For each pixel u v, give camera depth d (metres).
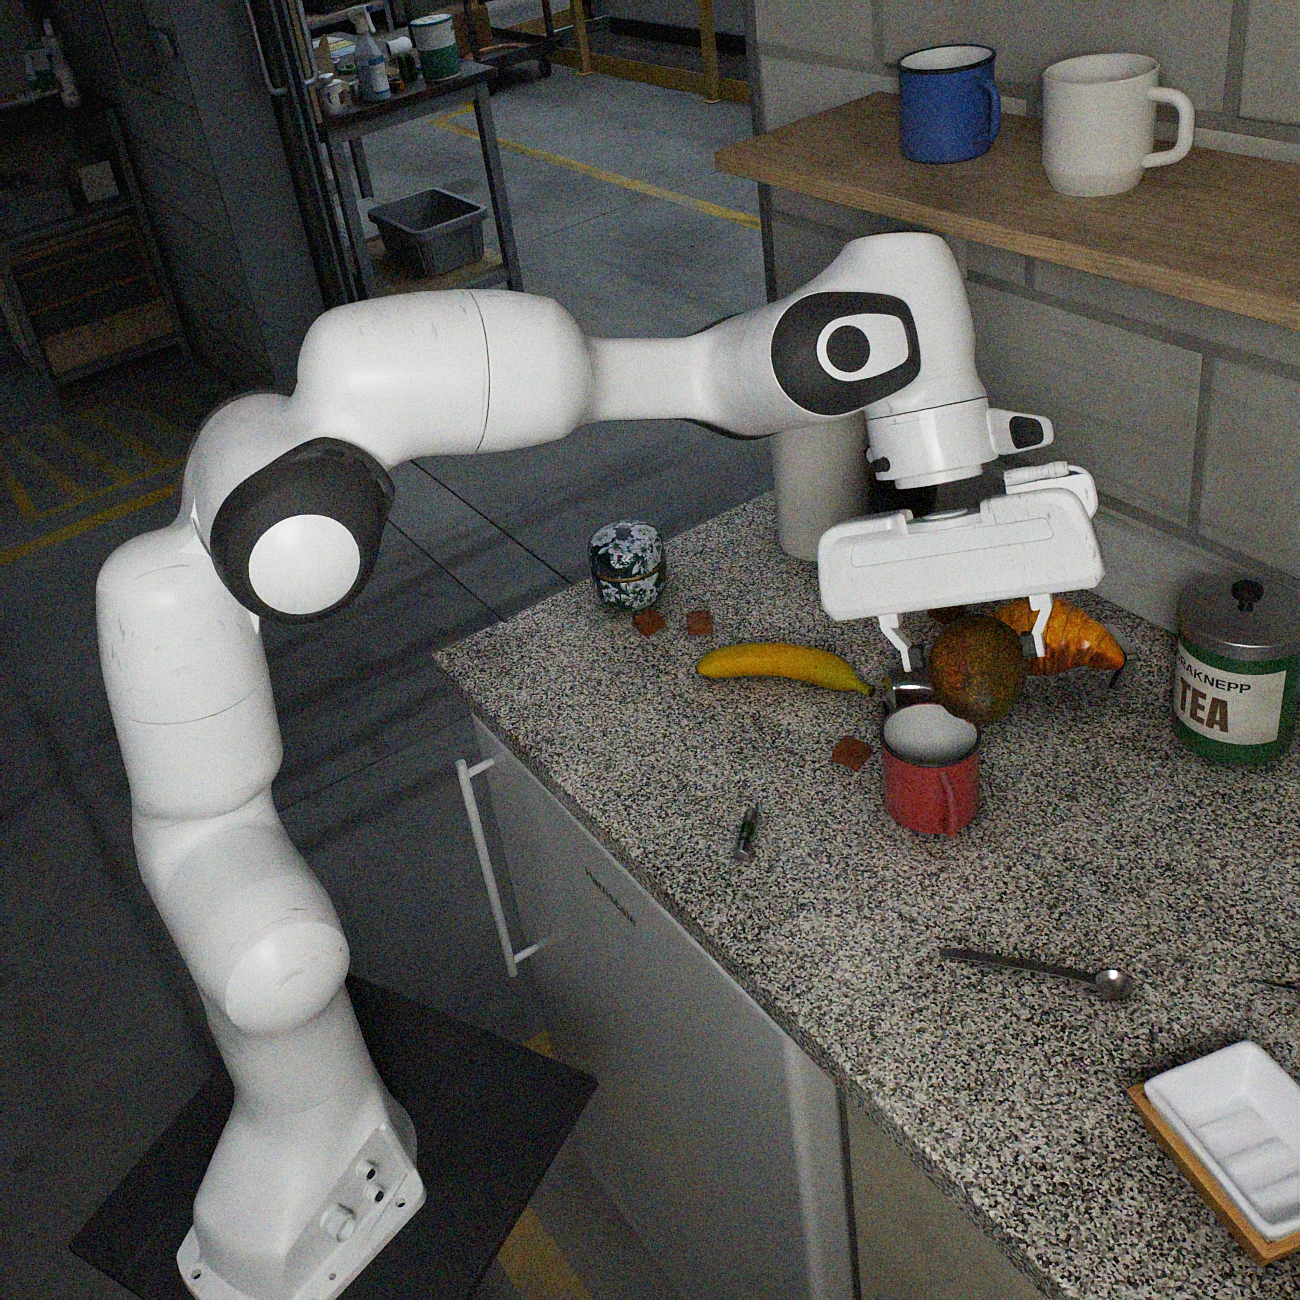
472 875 2.476
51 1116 2.189
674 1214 1.600
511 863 1.623
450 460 3.861
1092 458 1.376
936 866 1.149
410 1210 1.141
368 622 3.236
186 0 3.556
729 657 1.394
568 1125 1.192
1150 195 1.062
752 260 4.726
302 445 0.839
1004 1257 0.943
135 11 3.768
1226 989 1.002
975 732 1.165
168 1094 2.185
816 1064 1.045
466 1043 1.282
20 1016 2.380
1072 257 1.015
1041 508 0.974
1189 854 1.112
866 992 1.055
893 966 1.071
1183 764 1.197
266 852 0.995
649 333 4.359
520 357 0.869
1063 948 1.057
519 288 4.478
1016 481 0.992
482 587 3.277
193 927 0.961
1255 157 1.090
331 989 0.954
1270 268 0.919
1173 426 1.273
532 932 1.662
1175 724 1.221
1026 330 1.386
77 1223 2.017
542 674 1.469
